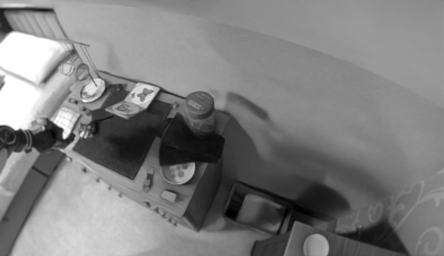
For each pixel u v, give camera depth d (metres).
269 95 0.750
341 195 1.121
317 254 0.638
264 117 0.862
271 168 1.202
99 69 1.096
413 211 0.693
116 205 1.641
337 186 1.058
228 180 1.623
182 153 0.799
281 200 1.458
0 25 1.878
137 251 1.465
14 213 1.374
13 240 1.378
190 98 0.753
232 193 1.607
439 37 0.100
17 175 1.297
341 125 0.705
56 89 1.502
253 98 0.799
